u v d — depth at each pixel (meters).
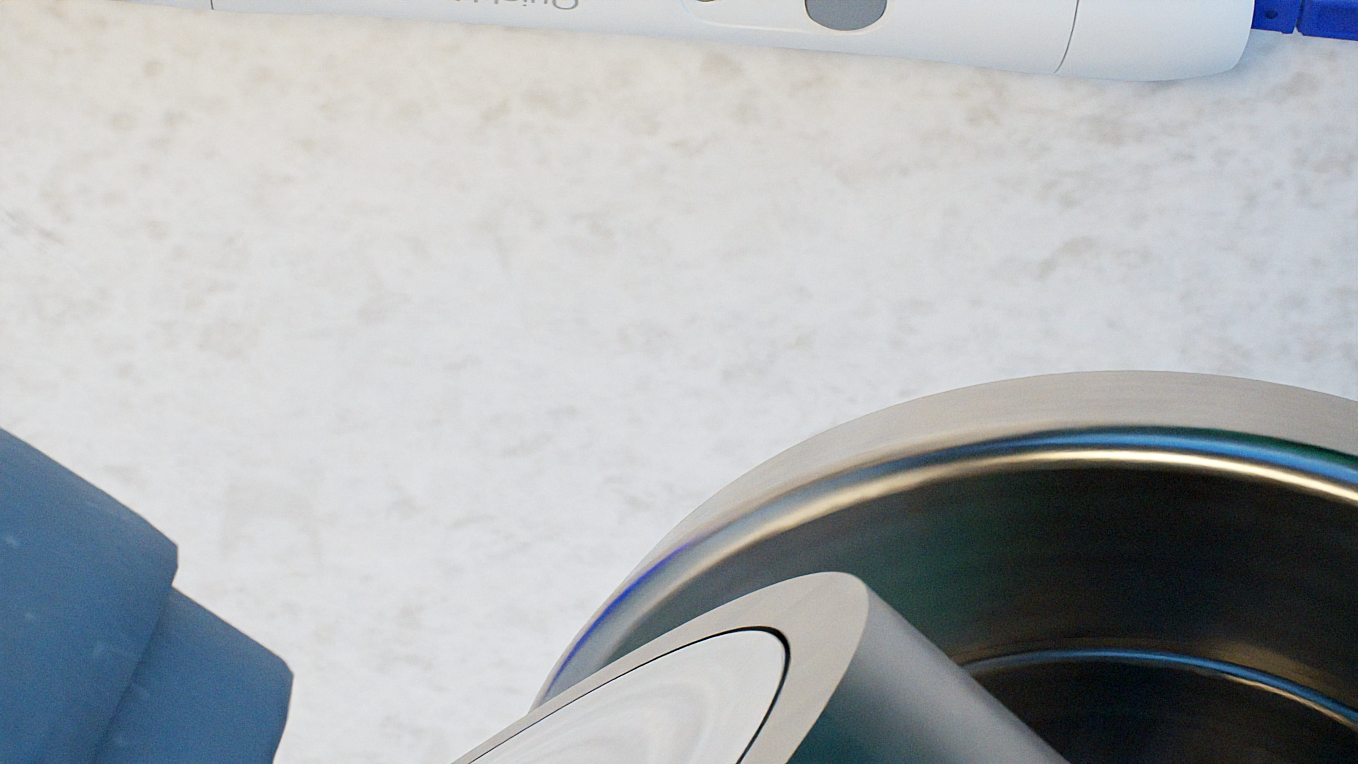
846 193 0.287
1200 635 0.103
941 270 0.292
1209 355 0.298
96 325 0.294
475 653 0.319
